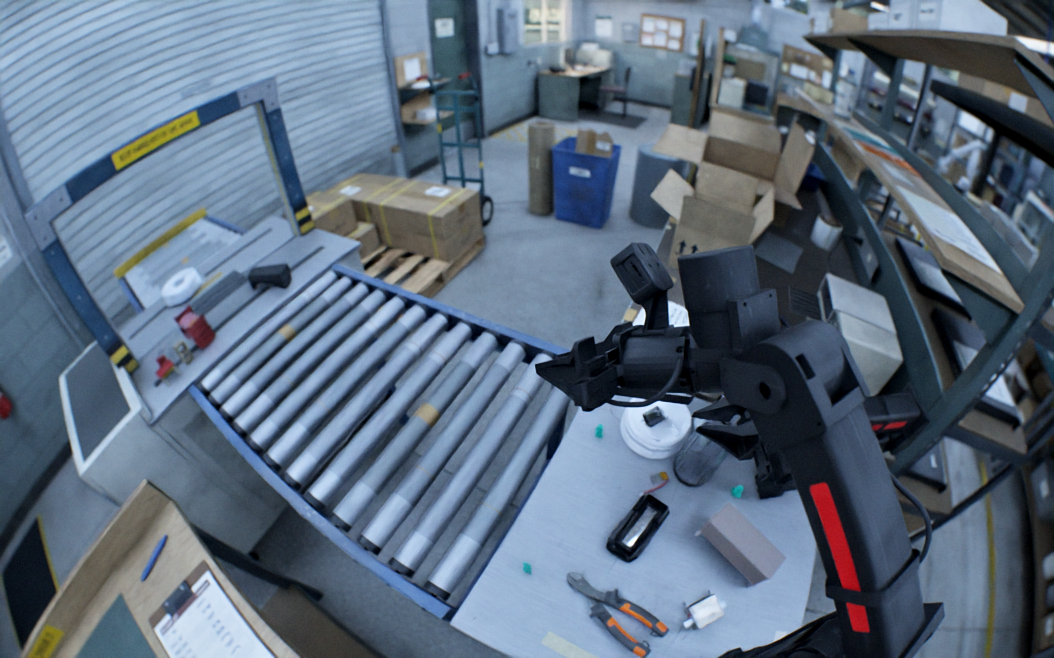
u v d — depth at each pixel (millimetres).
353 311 1046
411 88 3208
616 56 6344
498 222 3150
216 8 1466
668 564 549
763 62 4881
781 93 4891
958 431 589
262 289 1143
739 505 611
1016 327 298
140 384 829
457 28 3783
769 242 1285
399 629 1092
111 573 428
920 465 856
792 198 1208
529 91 5422
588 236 2964
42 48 583
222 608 458
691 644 438
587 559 570
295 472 686
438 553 1330
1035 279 247
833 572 163
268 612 888
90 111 1070
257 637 435
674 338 301
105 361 824
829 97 1516
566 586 537
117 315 1639
